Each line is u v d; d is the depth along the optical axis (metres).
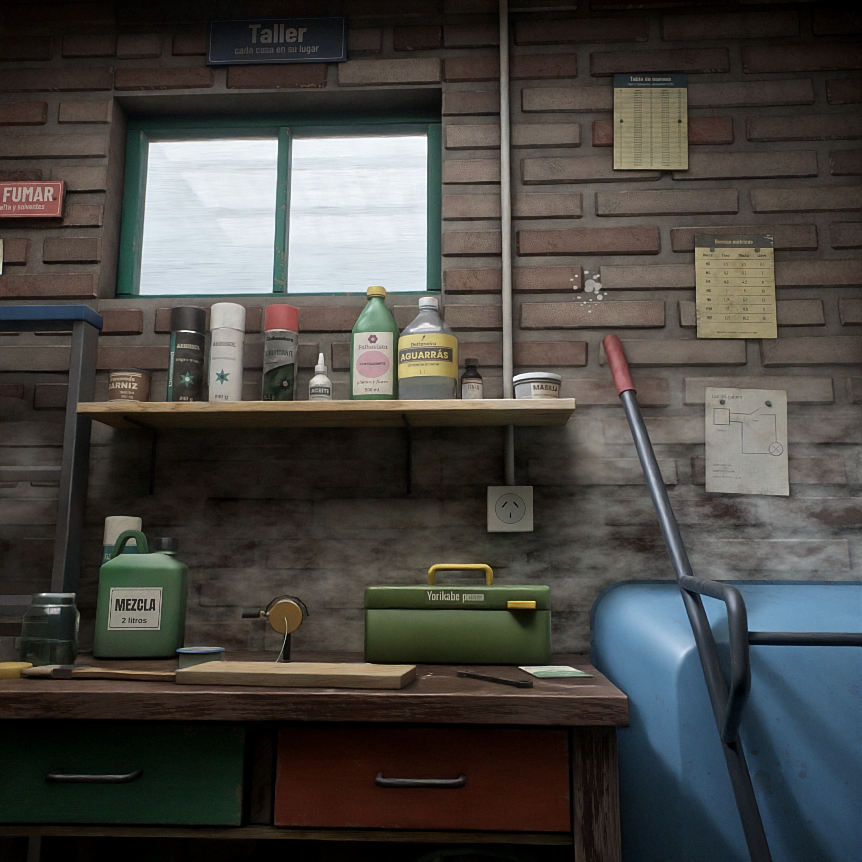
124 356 1.627
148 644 1.354
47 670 1.112
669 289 1.595
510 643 1.276
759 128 1.638
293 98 1.738
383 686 1.017
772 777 1.199
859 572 1.486
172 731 1.014
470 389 1.483
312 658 1.380
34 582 1.558
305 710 0.988
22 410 1.614
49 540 1.570
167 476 1.580
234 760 1.005
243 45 1.727
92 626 1.538
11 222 1.690
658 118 1.647
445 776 0.988
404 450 1.569
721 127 1.642
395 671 1.052
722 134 1.639
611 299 1.599
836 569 1.484
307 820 0.988
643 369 1.572
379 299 1.527
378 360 1.490
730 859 1.180
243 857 1.453
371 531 1.546
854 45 1.657
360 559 1.532
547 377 1.443
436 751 0.994
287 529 1.555
